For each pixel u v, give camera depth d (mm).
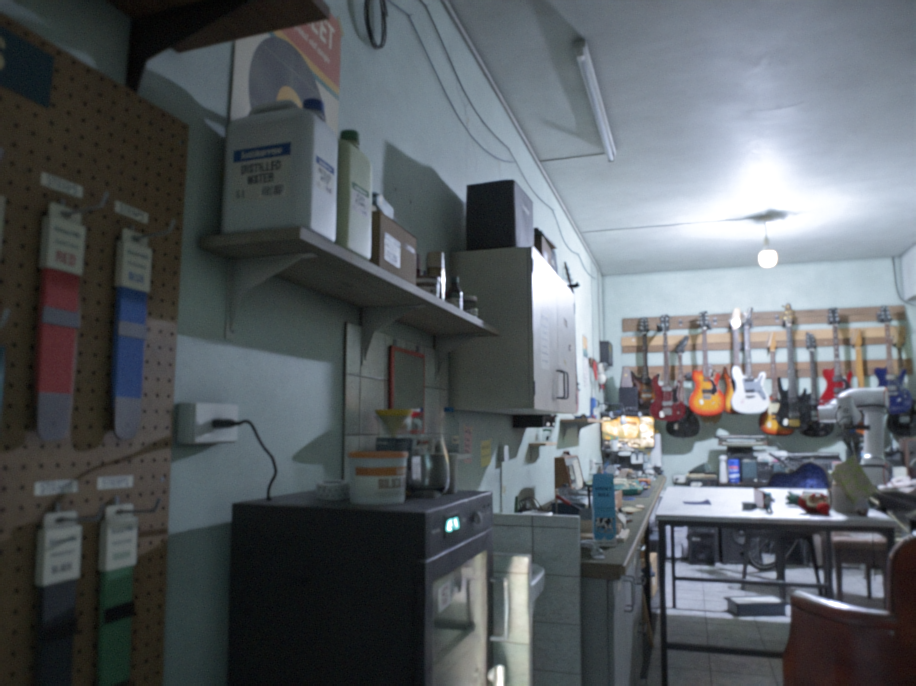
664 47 2891
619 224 5442
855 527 3008
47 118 895
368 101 1909
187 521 1157
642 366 7007
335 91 1719
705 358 6531
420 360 2156
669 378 6529
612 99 3363
